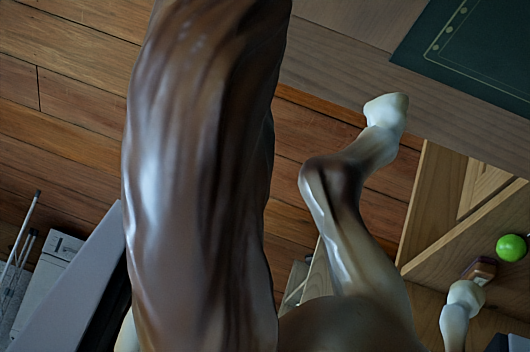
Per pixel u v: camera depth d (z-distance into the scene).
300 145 2.103
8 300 3.360
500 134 0.367
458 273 1.269
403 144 1.944
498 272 1.221
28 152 2.712
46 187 2.970
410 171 2.052
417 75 0.347
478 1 0.292
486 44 0.313
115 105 2.208
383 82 0.360
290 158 2.185
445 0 0.298
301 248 2.745
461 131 0.376
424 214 1.413
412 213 1.409
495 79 0.331
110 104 2.211
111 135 2.389
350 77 0.364
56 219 3.275
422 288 1.362
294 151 2.142
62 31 1.936
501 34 0.305
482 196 1.082
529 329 1.377
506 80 0.329
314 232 2.589
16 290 3.472
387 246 2.518
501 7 0.291
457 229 1.154
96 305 0.097
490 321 1.367
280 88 1.885
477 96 0.346
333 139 2.025
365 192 2.232
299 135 2.058
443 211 1.423
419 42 0.325
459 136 0.380
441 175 1.448
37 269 3.252
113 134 2.379
